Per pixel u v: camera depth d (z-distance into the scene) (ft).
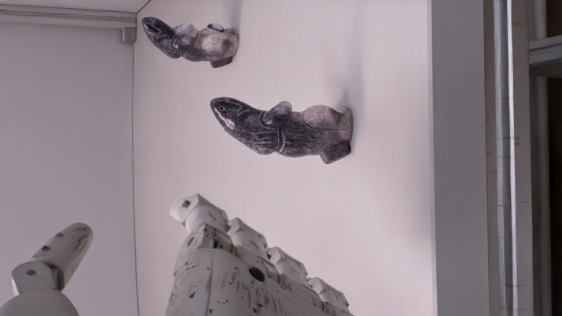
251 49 1.712
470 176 1.125
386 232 1.187
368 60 1.234
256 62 1.683
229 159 1.850
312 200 1.423
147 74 2.708
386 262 1.189
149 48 2.685
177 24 2.320
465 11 1.127
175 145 2.327
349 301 1.300
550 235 4.772
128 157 2.939
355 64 1.272
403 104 1.141
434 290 1.080
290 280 0.793
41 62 2.709
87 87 2.832
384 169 1.191
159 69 2.532
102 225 2.860
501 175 1.243
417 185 1.110
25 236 2.655
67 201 2.770
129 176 2.940
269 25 1.615
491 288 1.188
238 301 0.638
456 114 1.111
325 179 1.374
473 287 1.124
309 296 0.783
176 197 2.323
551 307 4.767
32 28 2.684
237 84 1.796
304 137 1.207
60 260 0.662
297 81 1.482
